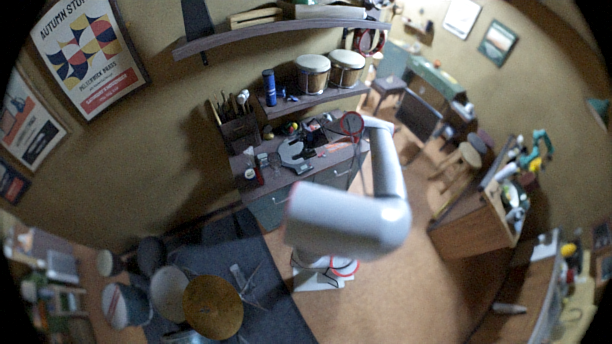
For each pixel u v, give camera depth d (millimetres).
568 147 621
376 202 288
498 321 821
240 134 891
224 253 1482
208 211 1543
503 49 1019
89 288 885
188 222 1502
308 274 1449
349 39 793
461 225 1218
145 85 472
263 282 1389
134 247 1290
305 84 761
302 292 1375
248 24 411
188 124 767
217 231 1579
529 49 699
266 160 980
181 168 963
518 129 1285
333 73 795
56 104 199
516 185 980
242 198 883
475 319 1115
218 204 1537
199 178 1130
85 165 473
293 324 1217
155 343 868
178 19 372
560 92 543
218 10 427
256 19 419
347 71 762
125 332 807
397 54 2383
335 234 253
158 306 677
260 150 1038
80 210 576
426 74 1990
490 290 1269
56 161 306
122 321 555
